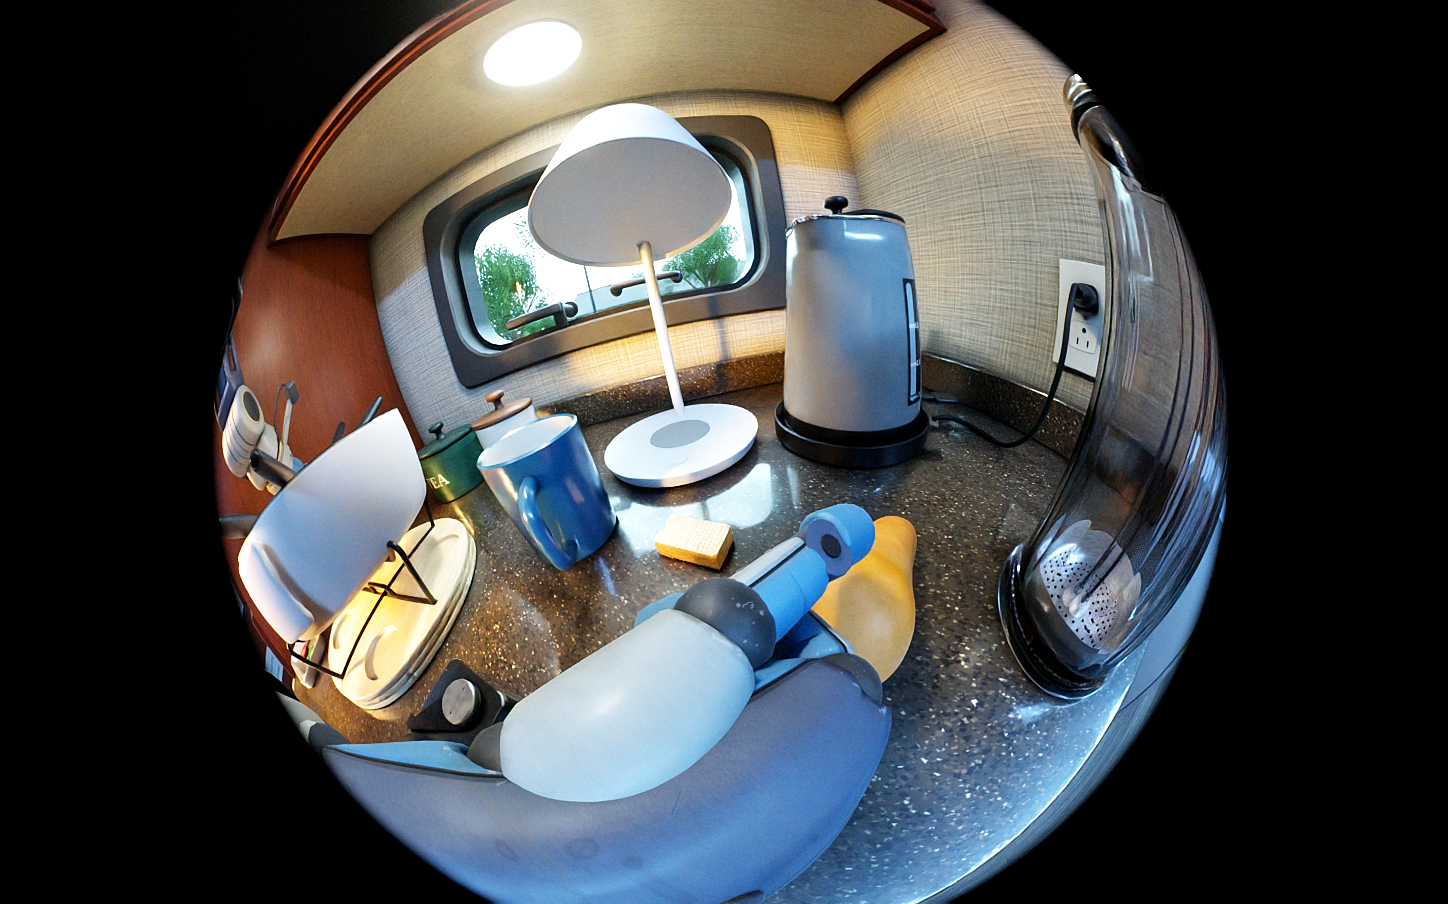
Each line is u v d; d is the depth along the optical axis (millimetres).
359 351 224
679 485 255
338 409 182
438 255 263
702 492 240
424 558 168
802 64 166
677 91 230
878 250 162
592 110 225
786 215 372
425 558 169
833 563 52
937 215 241
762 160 314
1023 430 210
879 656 62
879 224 155
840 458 231
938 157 183
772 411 375
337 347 167
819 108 269
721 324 442
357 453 80
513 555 193
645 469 257
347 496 68
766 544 177
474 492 305
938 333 327
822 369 220
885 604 69
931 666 83
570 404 432
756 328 455
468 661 102
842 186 353
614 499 250
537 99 153
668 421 361
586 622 137
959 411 286
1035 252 135
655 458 273
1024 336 191
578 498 171
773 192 343
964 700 61
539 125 214
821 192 357
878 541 102
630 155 131
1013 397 217
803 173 337
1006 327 213
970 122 104
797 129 293
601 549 193
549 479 152
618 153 126
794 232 186
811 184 348
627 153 129
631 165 142
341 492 64
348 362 199
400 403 340
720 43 128
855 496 200
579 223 193
